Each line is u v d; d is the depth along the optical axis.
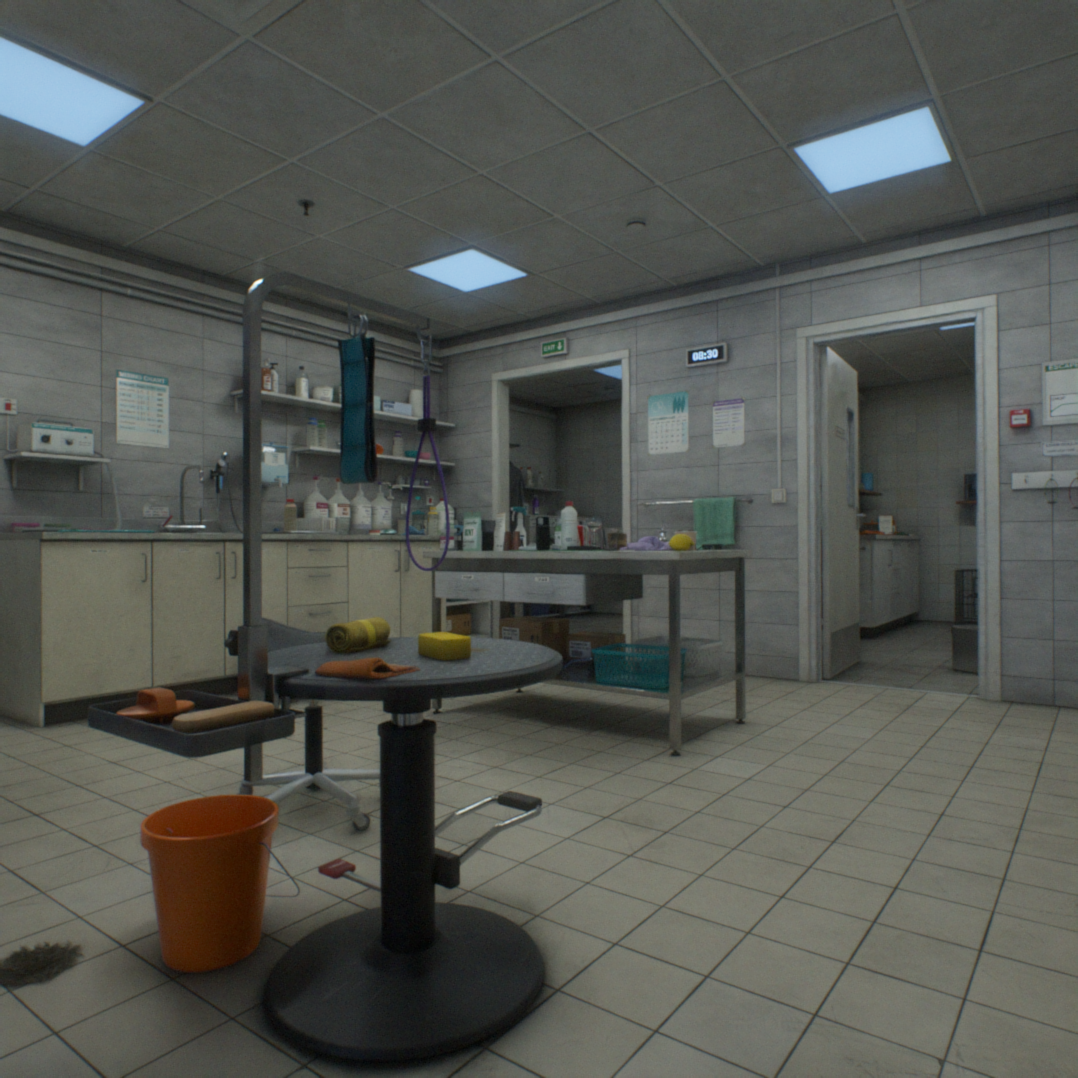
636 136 3.224
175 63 2.711
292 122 3.099
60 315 4.118
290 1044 1.269
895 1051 1.242
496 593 3.513
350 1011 1.303
